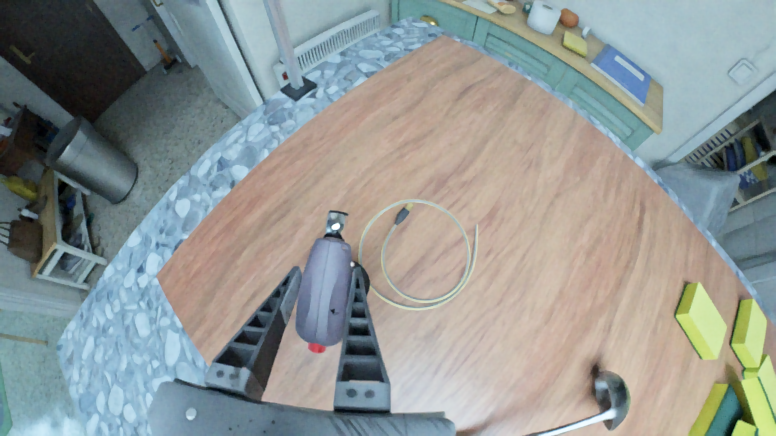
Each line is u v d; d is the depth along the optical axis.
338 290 0.179
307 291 0.178
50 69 1.201
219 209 0.410
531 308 0.343
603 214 0.395
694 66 0.522
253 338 0.136
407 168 0.429
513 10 0.754
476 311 0.346
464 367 0.318
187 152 1.595
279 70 0.911
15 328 1.017
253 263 0.375
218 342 0.329
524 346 0.324
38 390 0.860
